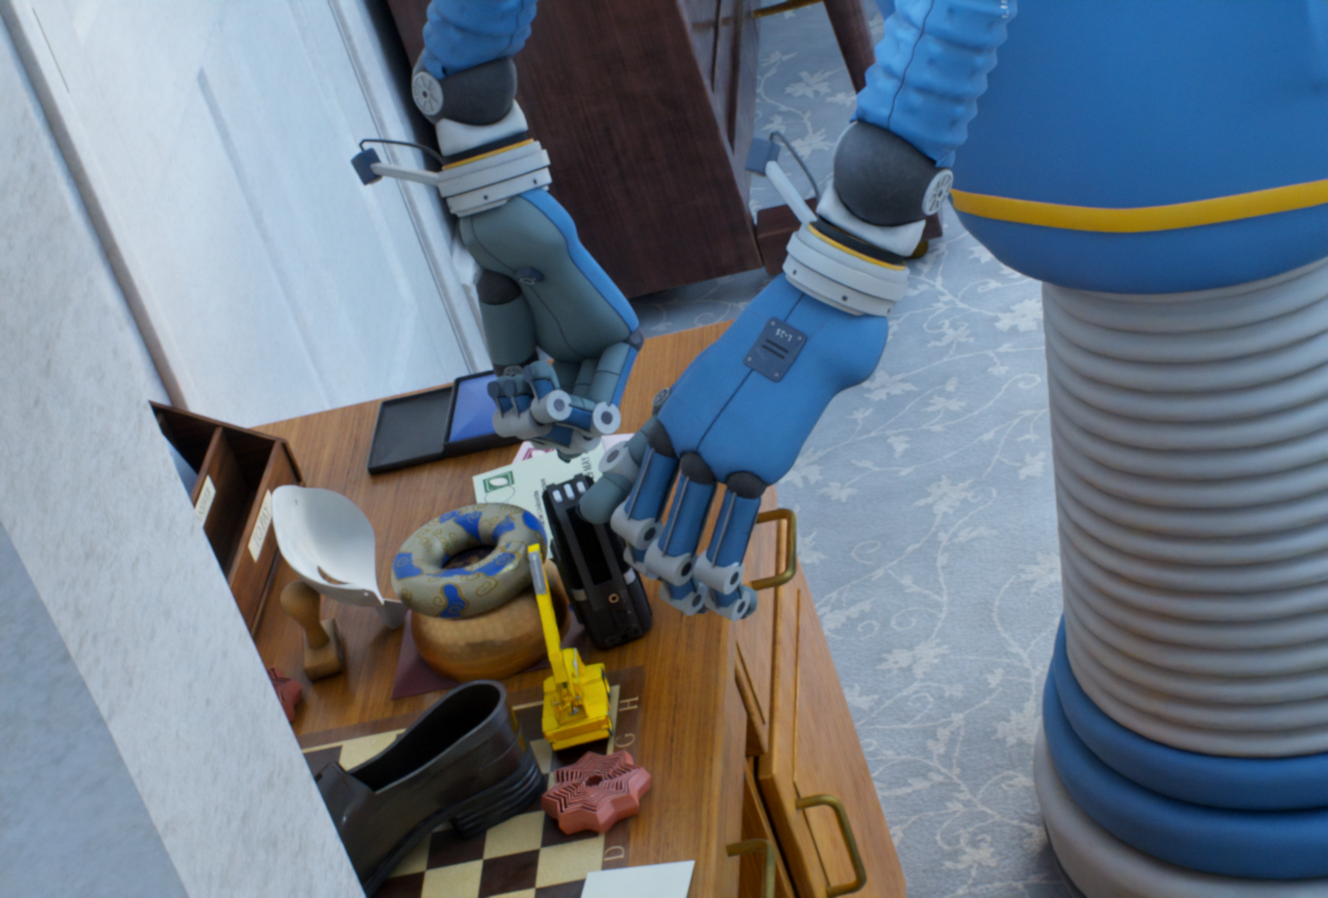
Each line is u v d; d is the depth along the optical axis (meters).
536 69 4.421
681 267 4.573
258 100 3.878
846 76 5.078
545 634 2.596
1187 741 3.188
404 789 2.520
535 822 2.548
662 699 2.631
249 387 3.621
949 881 3.517
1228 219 2.893
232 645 1.228
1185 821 3.205
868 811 3.244
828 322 2.436
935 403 4.271
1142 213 2.911
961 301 4.456
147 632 1.148
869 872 3.176
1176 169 2.888
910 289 4.517
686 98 4.435
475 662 2.700
